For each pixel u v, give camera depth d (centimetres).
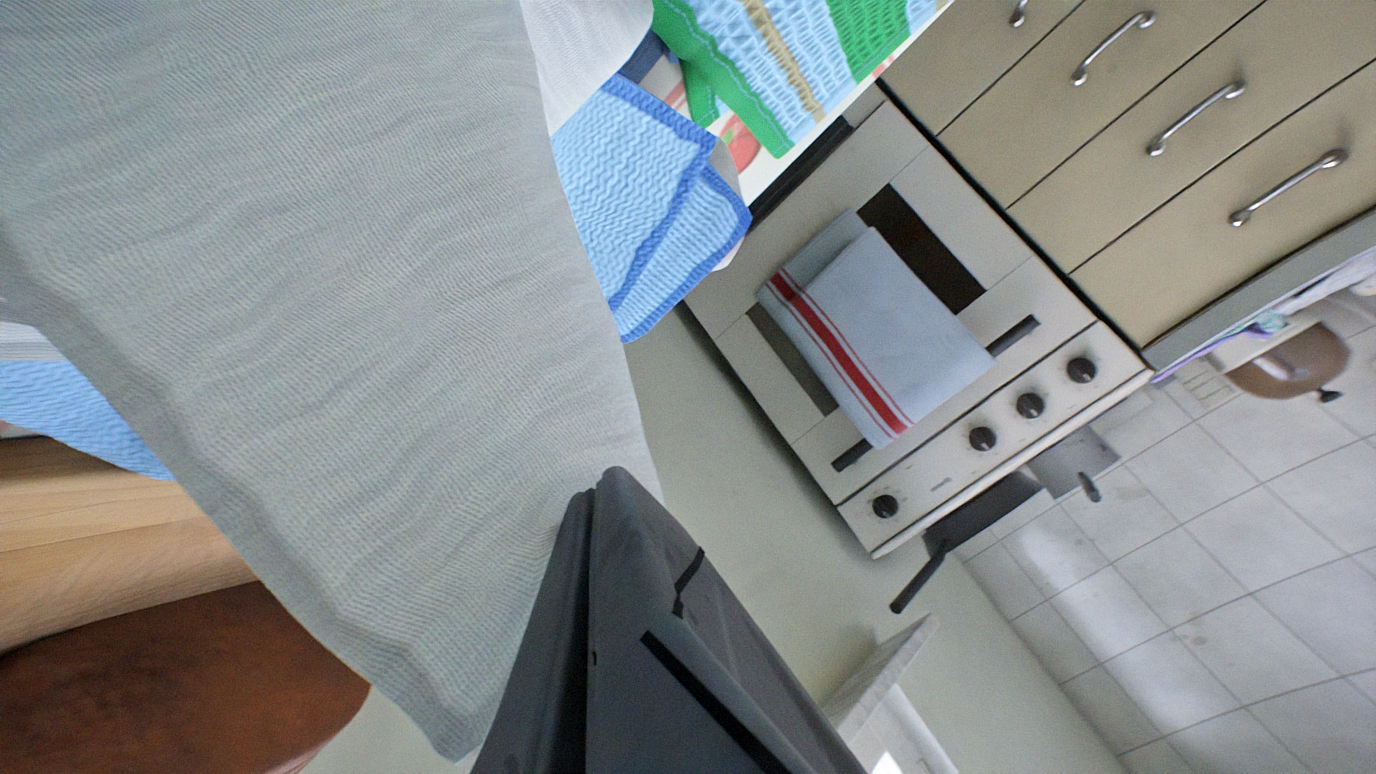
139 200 8.3
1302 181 108.9
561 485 8.3
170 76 8.8
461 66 9.8
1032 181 123.2
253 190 8.6
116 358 8.0
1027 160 123.6
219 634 31.5
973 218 125.0
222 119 8.8
